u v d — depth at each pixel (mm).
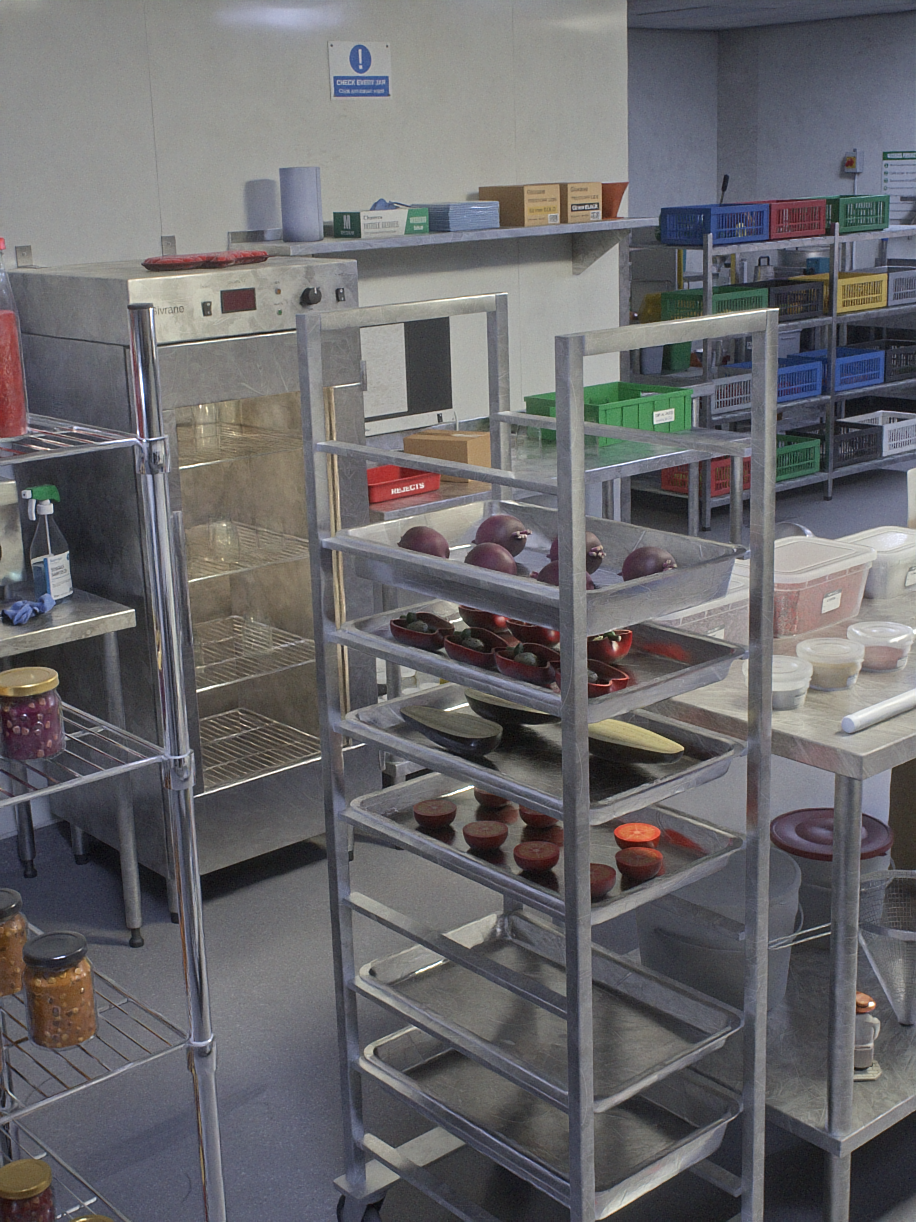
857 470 8348
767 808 2328
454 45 4706
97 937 3870
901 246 10758
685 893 2850
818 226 7853
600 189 4843
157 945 3819
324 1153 2999
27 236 3984
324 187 4508
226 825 3855
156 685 3692
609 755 2339
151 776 3792
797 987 2974
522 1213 2810
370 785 4119
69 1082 3262
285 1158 2989
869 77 10694
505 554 2273
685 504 8270
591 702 2074
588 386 5118
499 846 2424
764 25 11227
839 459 8455
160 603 1619
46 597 3556
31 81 3921
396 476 4351
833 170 11041
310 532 2398
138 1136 3073
